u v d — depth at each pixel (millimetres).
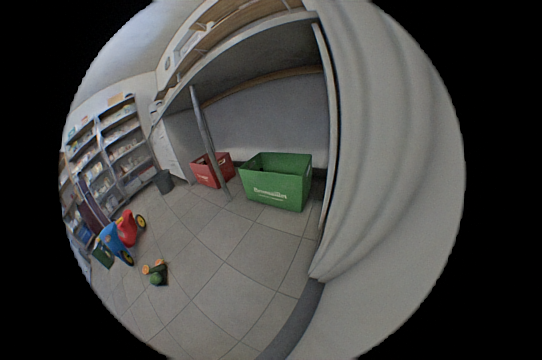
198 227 701
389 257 63
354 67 51
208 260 487
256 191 774
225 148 1376
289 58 398
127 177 1363
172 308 195
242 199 893
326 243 195
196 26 372
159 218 814
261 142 1076
